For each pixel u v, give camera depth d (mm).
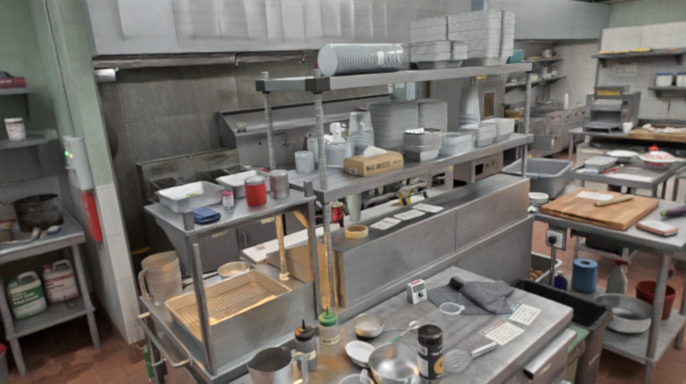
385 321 1666
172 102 3791
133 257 3801
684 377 2521
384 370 1389
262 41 2968
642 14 7503
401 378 1255
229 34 2810
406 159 2020
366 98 5197
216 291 1862
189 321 1699
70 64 2411
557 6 6604
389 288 1831
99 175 2597
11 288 2897
